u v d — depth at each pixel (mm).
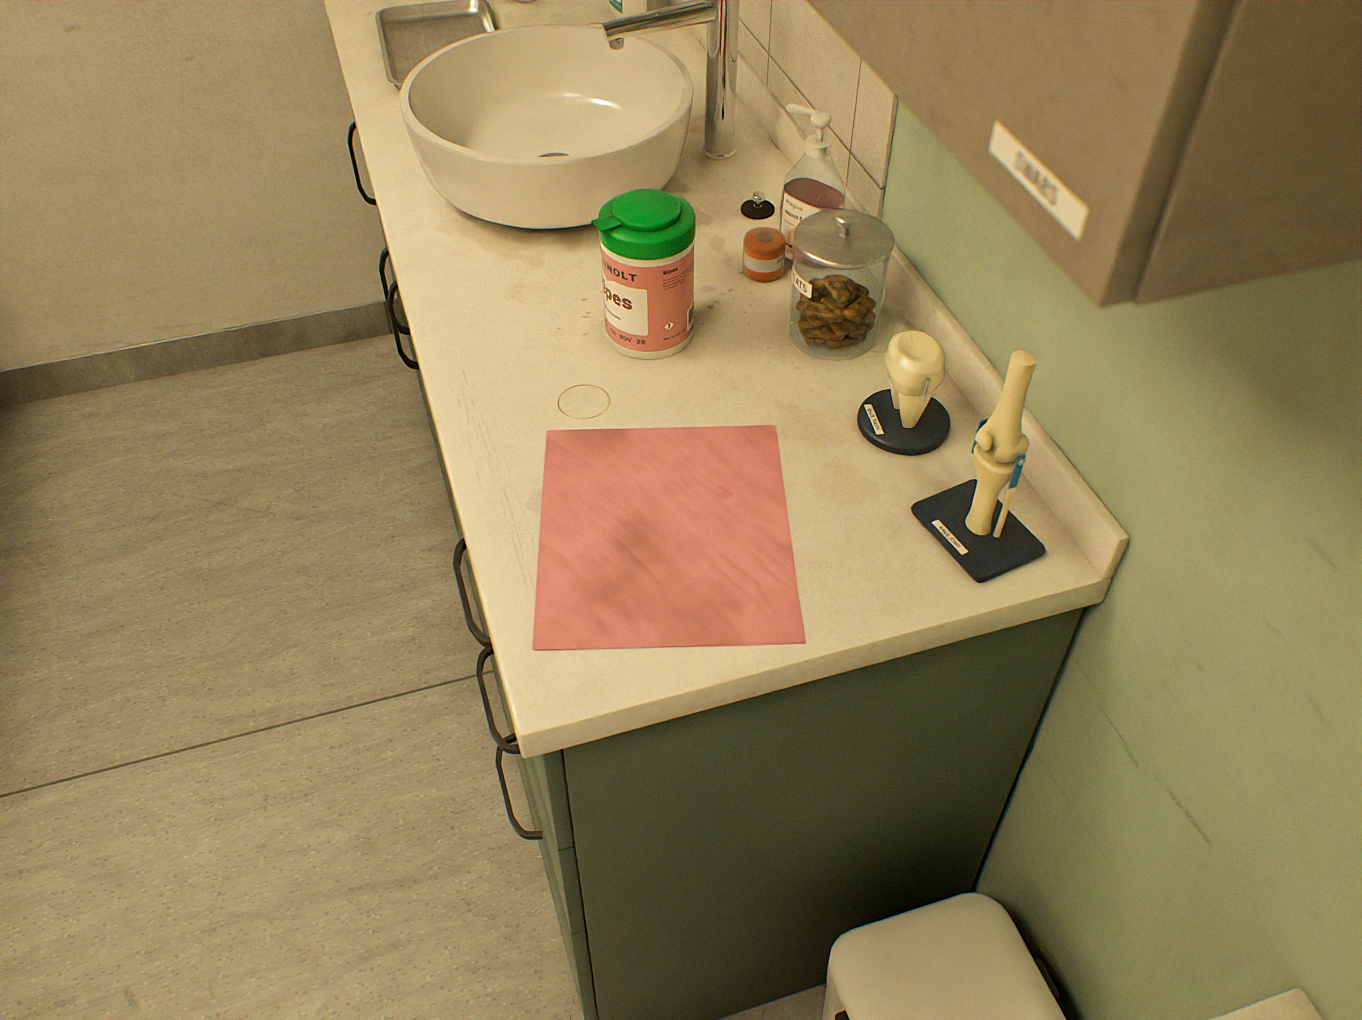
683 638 1105
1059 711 1332
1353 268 797
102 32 2206
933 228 1363
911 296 1422
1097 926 1360
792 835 1370
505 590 1148
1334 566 875
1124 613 1160
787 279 1511
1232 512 971
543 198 1489
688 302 1368
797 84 1637
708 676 1077
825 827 1383
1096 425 1133
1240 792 1045
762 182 1676
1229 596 999
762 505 1227
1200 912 1149
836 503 1231
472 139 1705
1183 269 531
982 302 1292
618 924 1393
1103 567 1148
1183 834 1147
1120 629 1173
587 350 1410
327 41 2345
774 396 1350
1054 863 1430
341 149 2511
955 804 1453
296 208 2573
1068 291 1128
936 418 1303
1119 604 1165
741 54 1826
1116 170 499
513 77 1742
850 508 1226
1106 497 1144
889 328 1439
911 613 1128
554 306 1471
